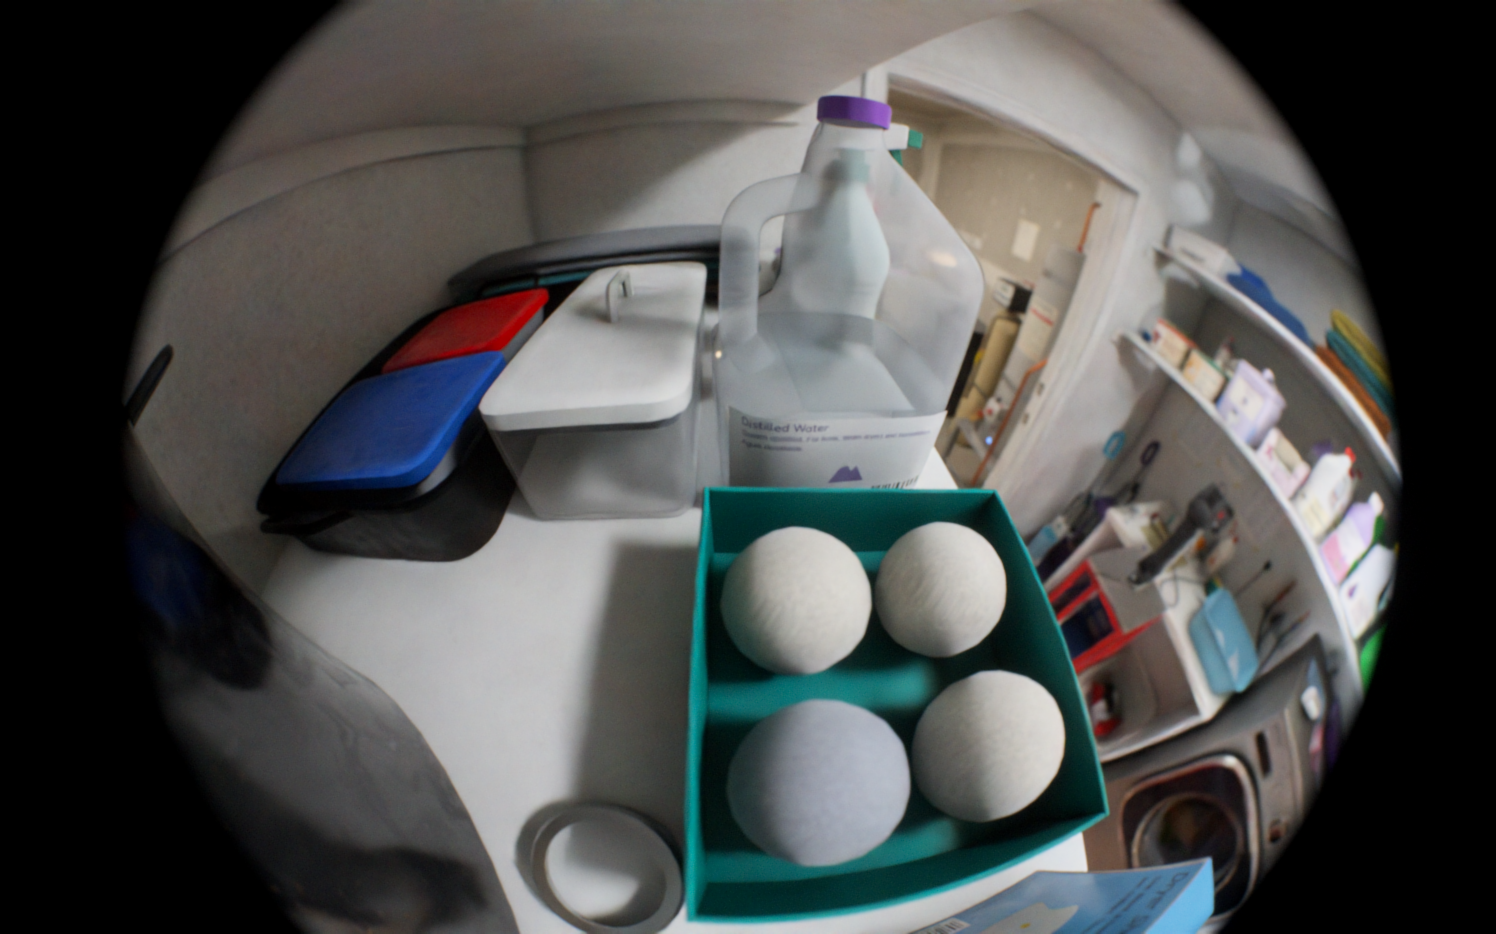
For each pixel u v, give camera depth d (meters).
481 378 0.240
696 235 0.495
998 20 0.326
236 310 0.097
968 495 0.205
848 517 0.215
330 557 0.200
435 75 0.132
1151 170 0.514
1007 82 0.468
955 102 0.577
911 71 0.493
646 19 0.162
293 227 0.134
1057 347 1.195
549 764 0.143
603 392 0.188
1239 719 0.361
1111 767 0.885
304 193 0.127
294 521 0.157
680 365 0.207
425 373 0.258
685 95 0.498
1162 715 0.982
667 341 0.233
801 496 0.202
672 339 0.235
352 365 0.293
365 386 0.252
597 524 0.252
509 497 0.254
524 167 0.602
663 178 0.696
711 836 0.126
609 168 0.657
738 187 0.731
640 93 0.446
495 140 0.441
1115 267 0.813
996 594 0.153
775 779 0.100
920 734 0.132
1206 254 0.509
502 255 0.509
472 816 0.112
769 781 0.101
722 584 0.222
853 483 0.243
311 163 0.108
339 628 0.162
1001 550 0.195
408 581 0.202
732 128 0.623
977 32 0.374
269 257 0.118
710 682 0.181
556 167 0.627
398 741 0.104
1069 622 1.742
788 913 0.072
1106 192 0.718
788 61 0.300
